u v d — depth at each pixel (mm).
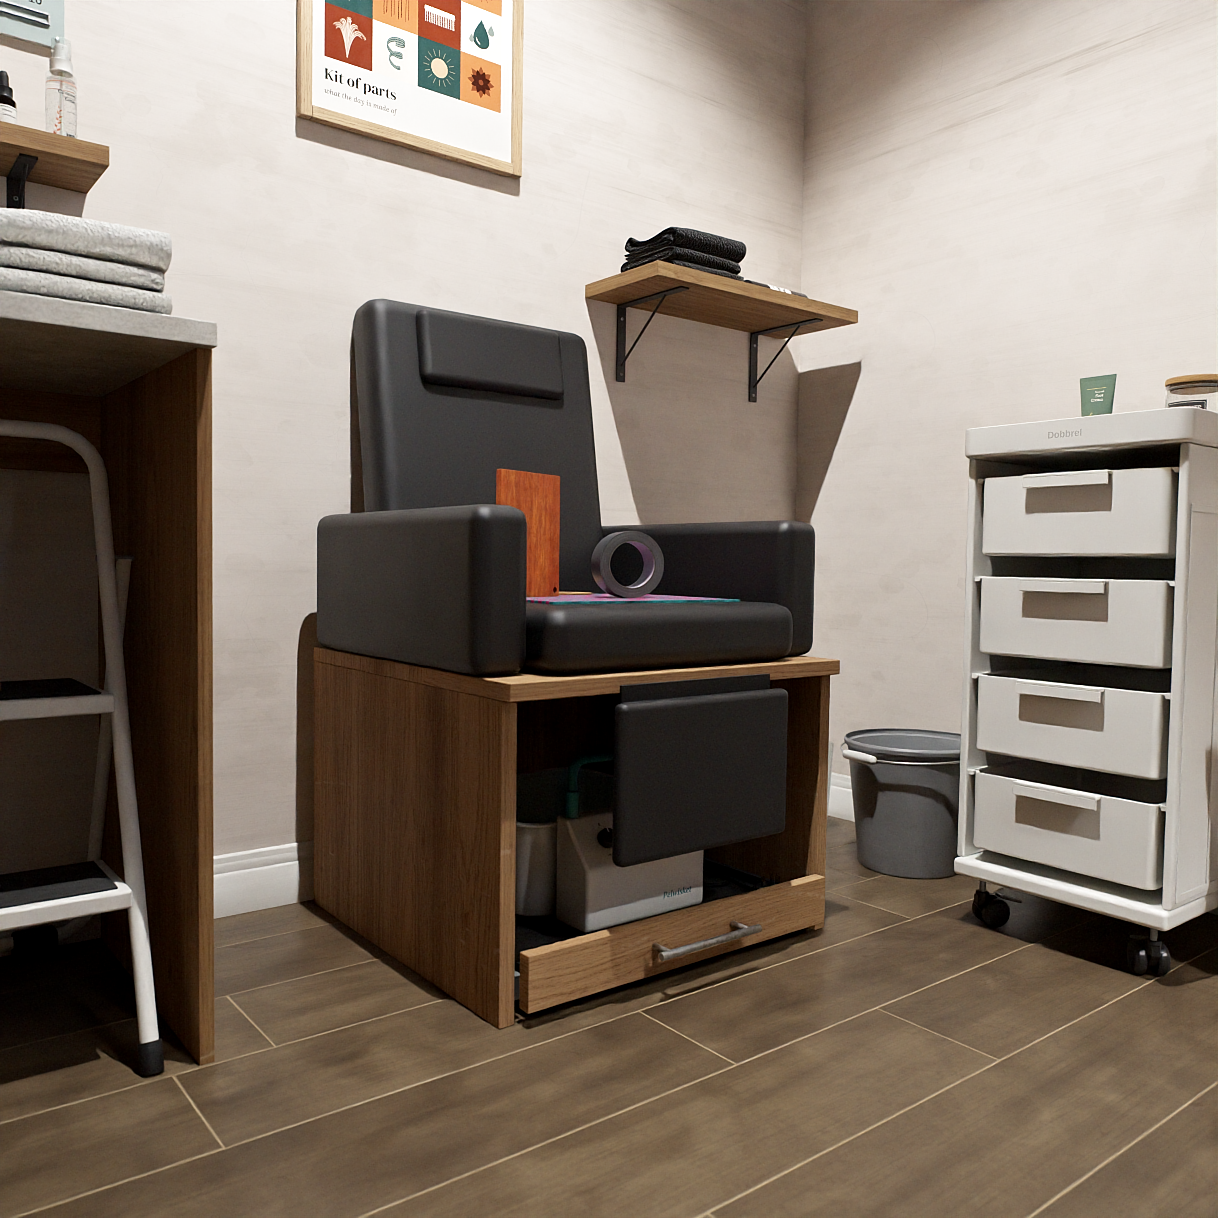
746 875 1837
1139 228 1967
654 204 2325
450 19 1977
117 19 1630
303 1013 1408
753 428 2551
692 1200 1006
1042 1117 1166
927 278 2339
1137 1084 1243
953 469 2295
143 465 1418
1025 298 2153
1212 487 1543
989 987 1527
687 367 2408
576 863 1545
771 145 2547
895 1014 1431
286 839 1861
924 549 2357
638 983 1526
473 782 1409
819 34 2573
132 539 1471
